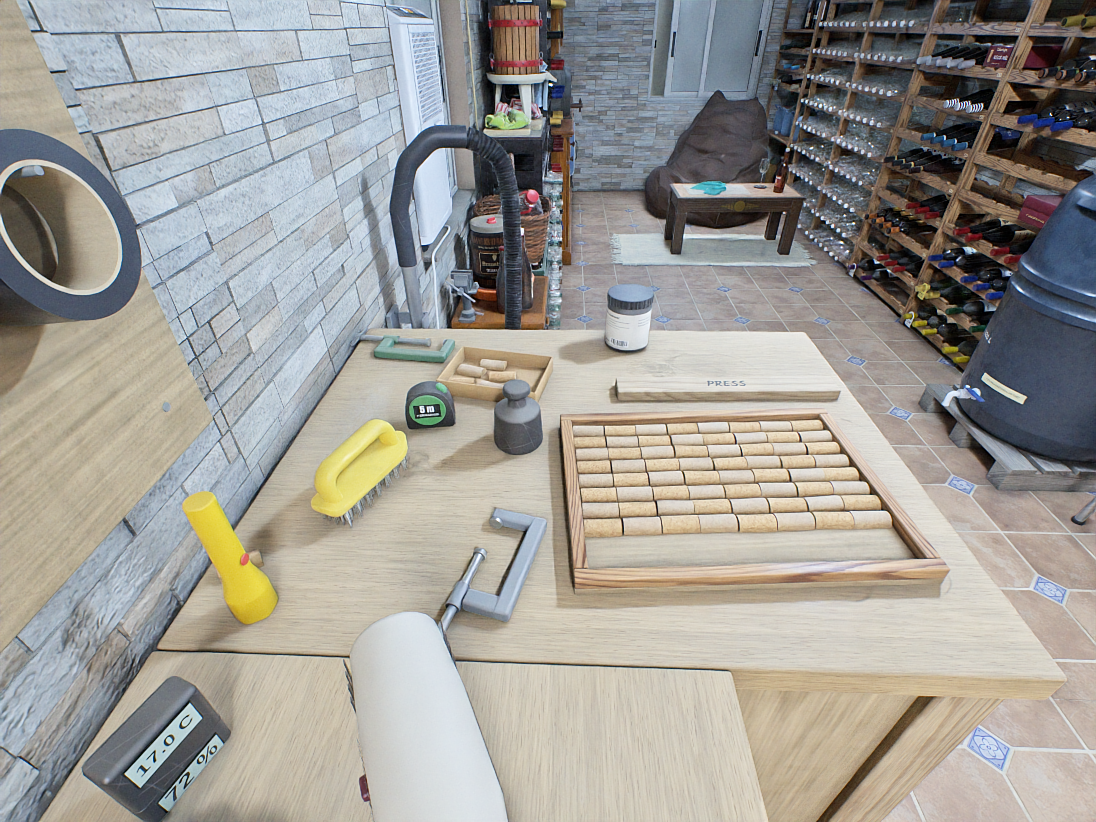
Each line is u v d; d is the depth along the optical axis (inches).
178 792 16.45
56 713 17.67
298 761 17.57
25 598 15.05
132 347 18.62
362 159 42.95
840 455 28.43
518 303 49.07
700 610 21.90
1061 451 72.55
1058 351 67.85
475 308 75.80
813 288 134.24
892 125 122.67
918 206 113.16
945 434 86.31
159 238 21.63
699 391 33.71
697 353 38.97
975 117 97.53
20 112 14.70
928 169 112.05
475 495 27.44
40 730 17.13
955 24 102.99
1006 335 73.72
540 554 24.33
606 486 27.18
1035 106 93.88
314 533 25.51
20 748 16.54
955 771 47.61
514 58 91.47
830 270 143.80
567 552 24.40
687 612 21.83
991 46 94.02
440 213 65.23
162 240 21.79
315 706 18.99
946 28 105.44
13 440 14.65
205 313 24.54
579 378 36.41
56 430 15.89
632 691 19.27
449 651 12.82
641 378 34.99
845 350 108.74
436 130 40.50
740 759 17.45
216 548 19.38
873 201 129.68
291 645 20.88
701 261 149.51
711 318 121.32
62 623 17.89
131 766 14.76
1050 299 67.55
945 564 22.44
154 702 15.87
